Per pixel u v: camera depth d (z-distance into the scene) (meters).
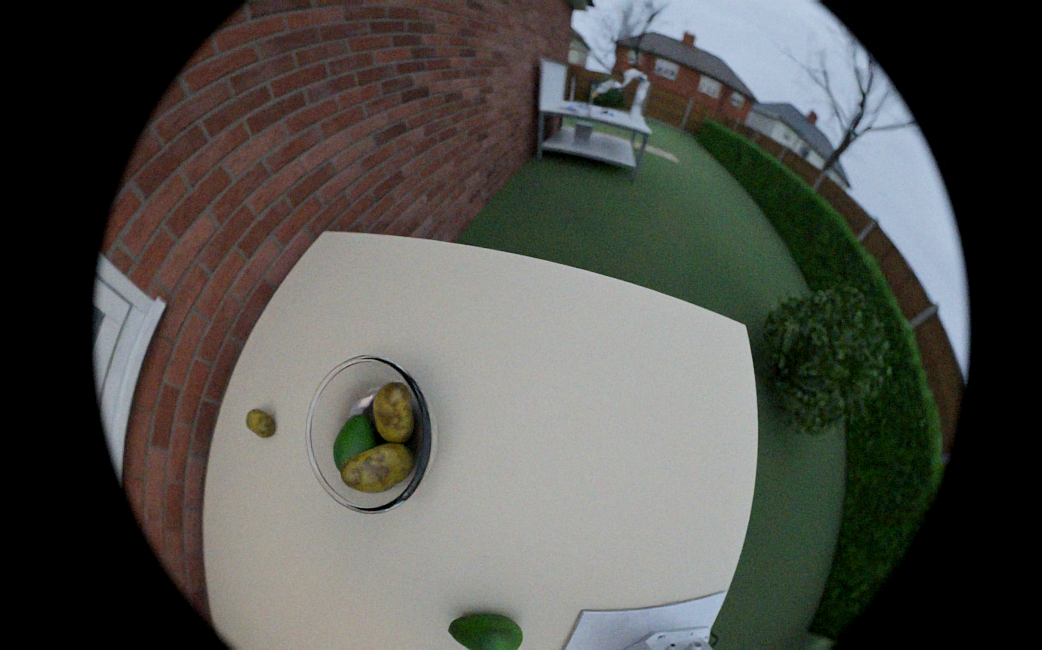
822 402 0.557
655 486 0.261
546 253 1.564
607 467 0.279
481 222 1.727
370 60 0.312
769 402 1.039
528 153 2.355
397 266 0.443
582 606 0.167
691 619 0.113
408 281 0.423
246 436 0.220
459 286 0.419
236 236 0.251
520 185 2.068
